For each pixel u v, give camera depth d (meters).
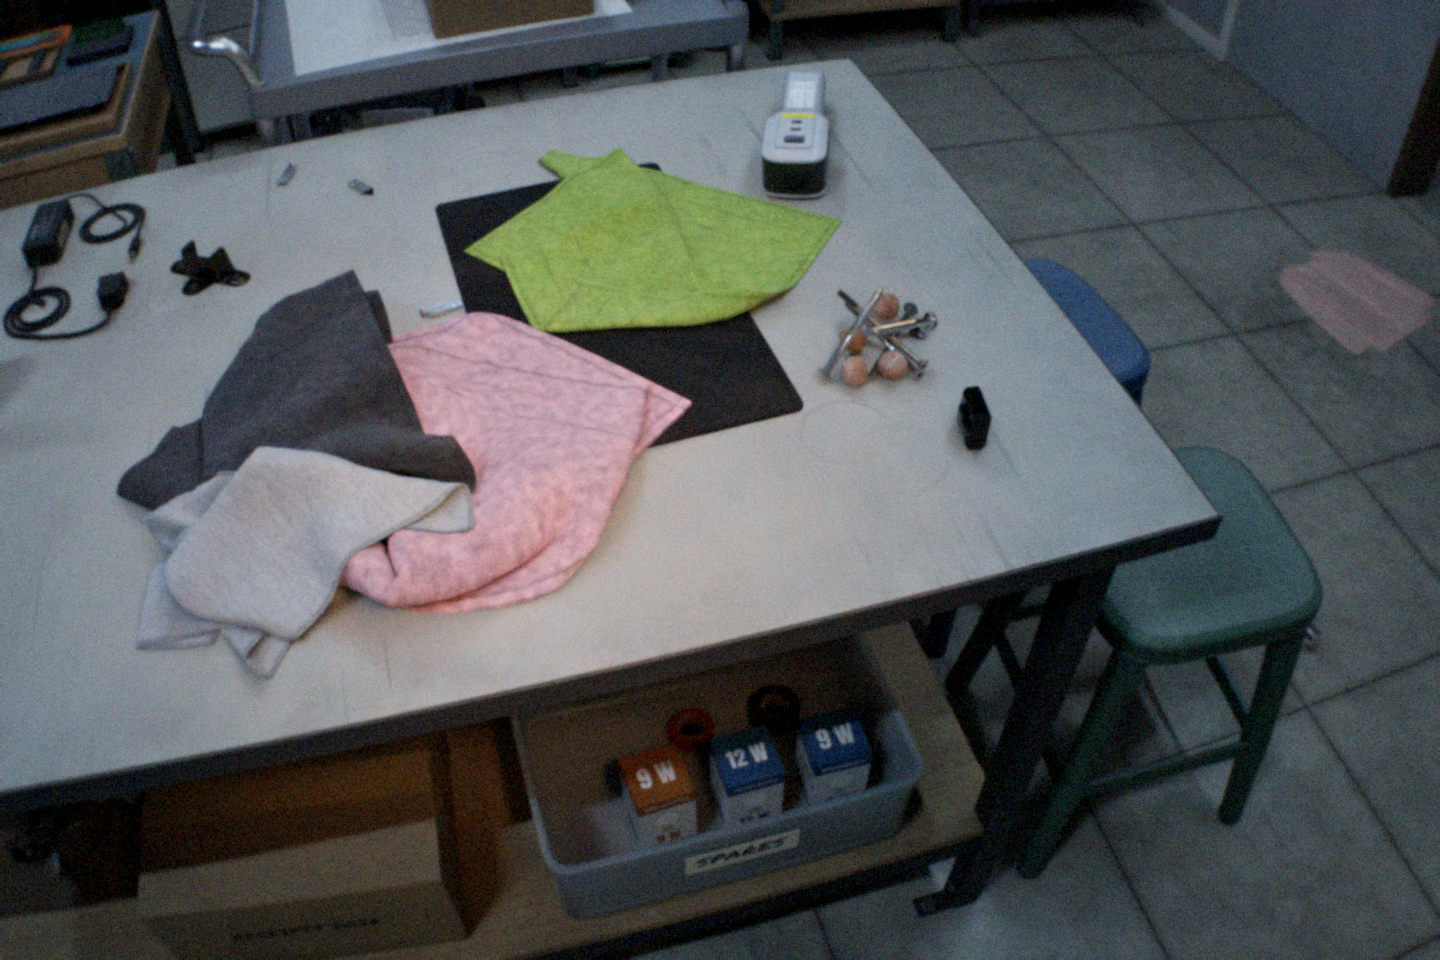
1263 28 2.946
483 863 1.228
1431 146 2.545
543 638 0.785
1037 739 1.125
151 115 1.381
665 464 0.901
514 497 0.818
